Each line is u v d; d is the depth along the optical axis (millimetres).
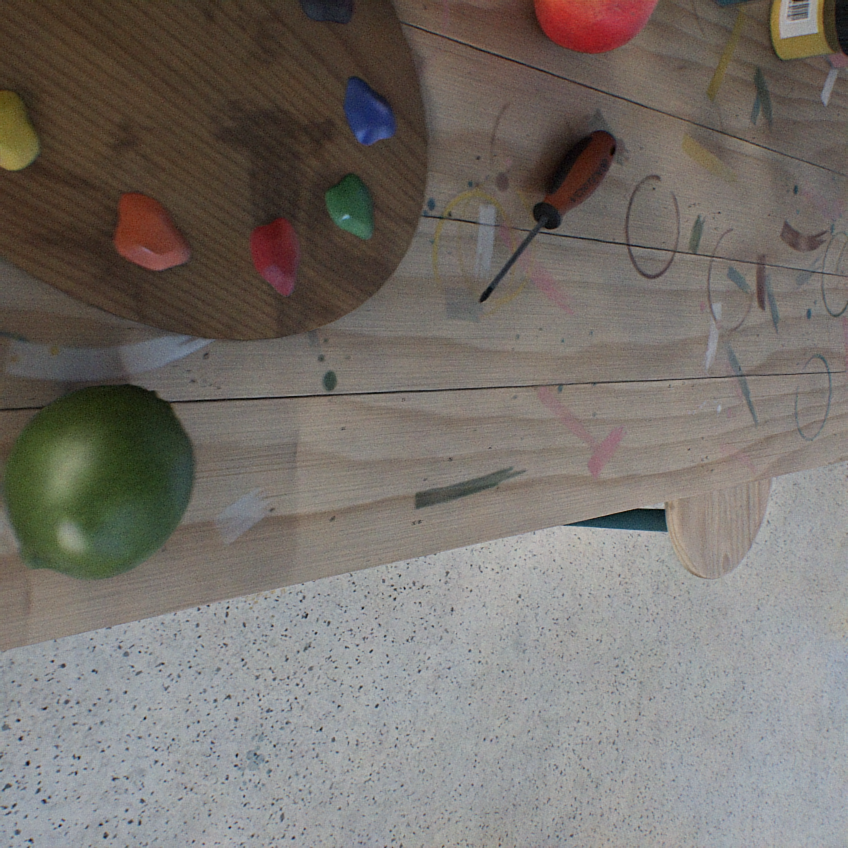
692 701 2443
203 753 1357
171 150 381
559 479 605
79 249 358
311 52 426
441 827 1762
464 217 516
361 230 455
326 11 426
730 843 2706
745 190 745
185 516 408
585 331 609
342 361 463
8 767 1152
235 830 1414
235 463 424
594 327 615
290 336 439
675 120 660
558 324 587
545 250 570
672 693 2360
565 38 514
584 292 603
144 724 1283
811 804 3142
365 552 488
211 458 415
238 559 431
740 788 2717
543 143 558
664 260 669
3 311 344
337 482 469
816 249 854
